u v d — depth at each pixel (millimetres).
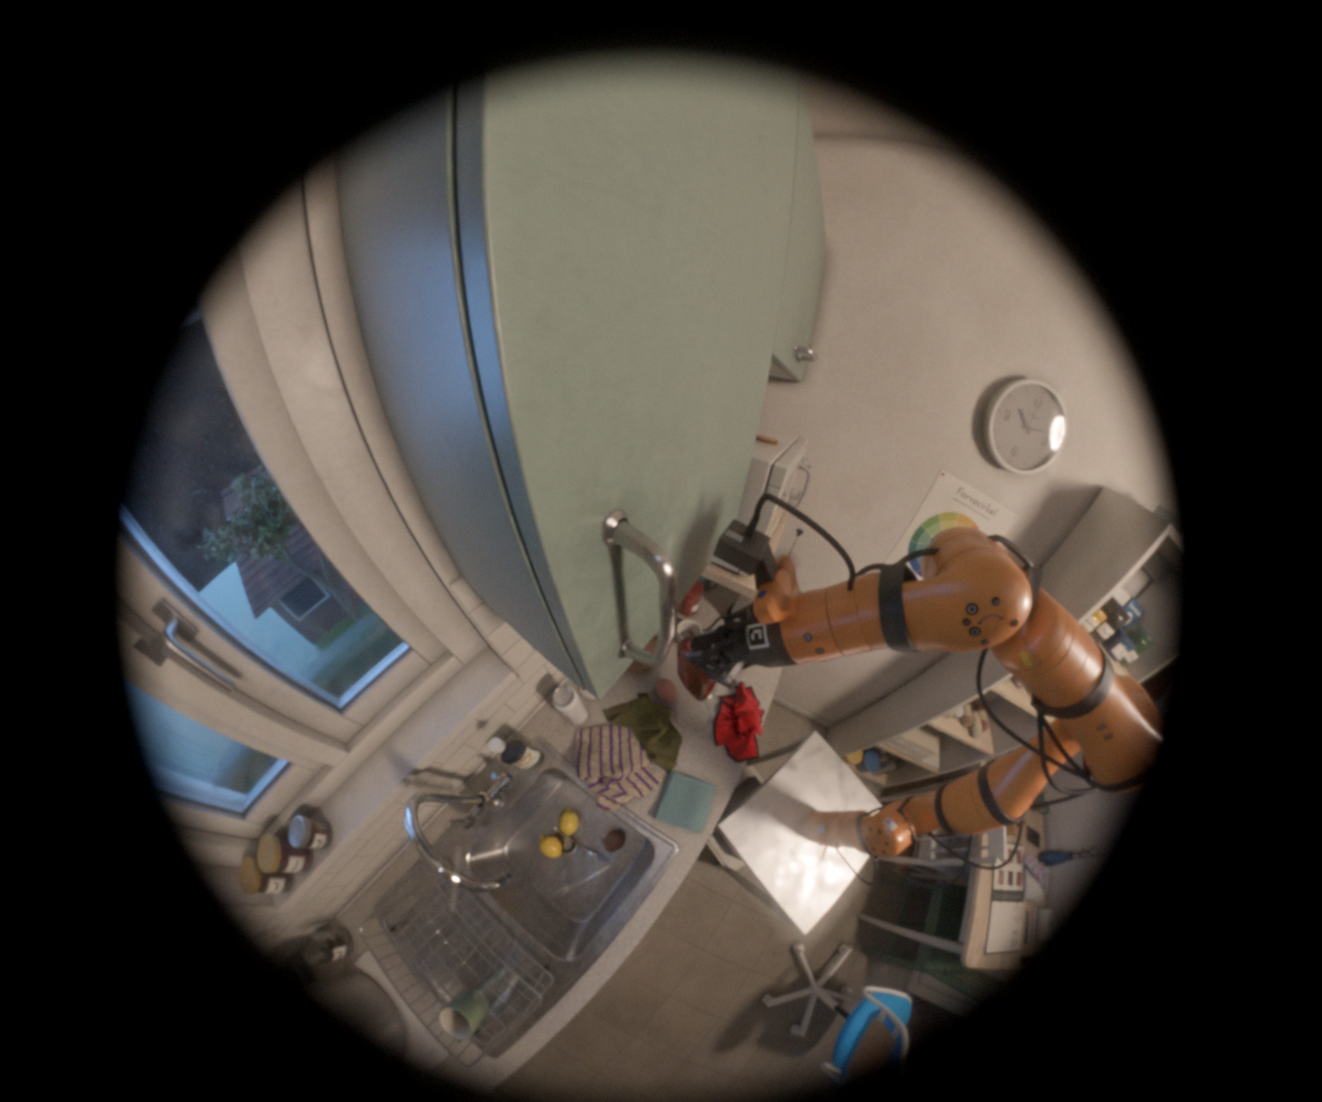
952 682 571
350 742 283
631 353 84
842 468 643
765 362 227
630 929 288
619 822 595
